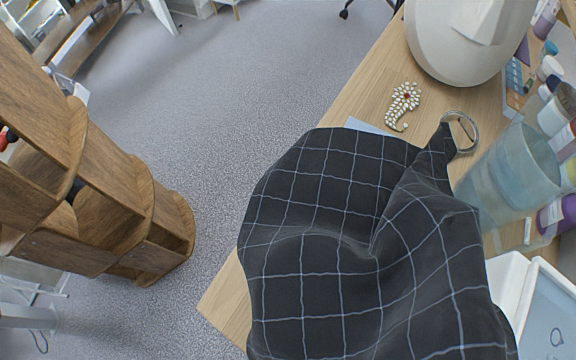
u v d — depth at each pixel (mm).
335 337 198
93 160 548
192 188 1163
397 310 184
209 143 1266
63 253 492
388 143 322
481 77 321
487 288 128
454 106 362
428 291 163
